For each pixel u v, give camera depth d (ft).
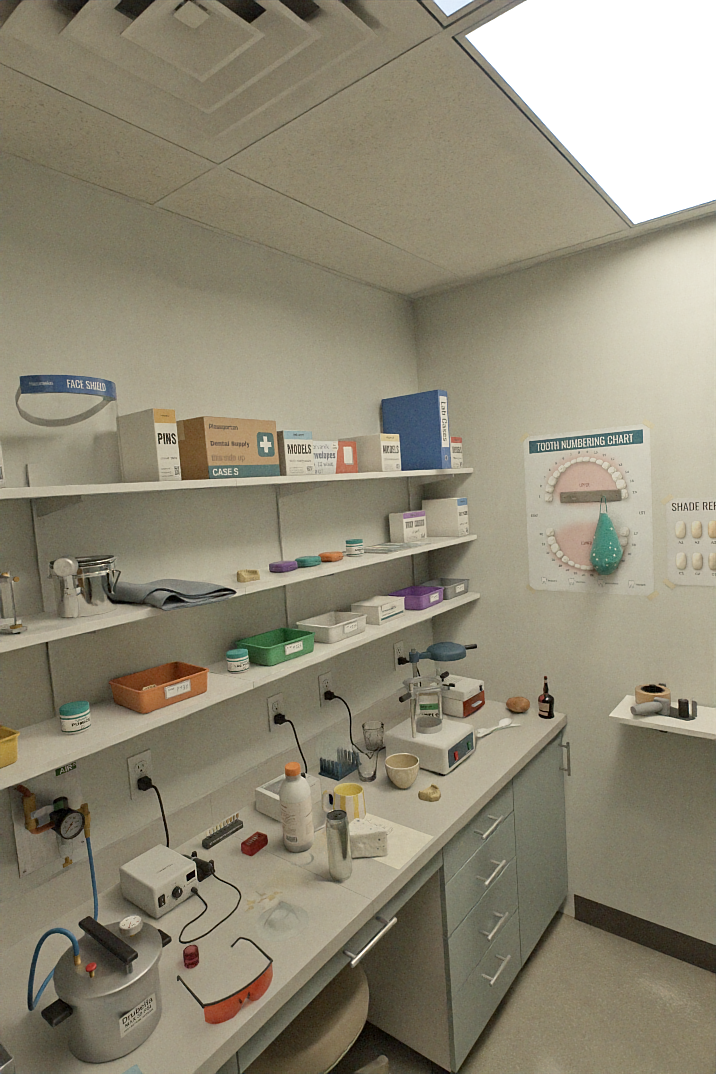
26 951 4.358
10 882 4.470
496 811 6.470
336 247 6.555
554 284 7.435
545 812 7.546
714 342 6.472
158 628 5.440
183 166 4.740
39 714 4.632
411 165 4.969
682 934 7.337
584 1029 6.537
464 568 8.643
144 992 3.561
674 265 6.622
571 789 8.017
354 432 7.636
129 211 5.217
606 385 7.192
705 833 7.062
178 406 5.604
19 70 3.579
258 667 5.629
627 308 6.959
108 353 5.068
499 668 8.475
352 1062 6.347
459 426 8.444
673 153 5.081
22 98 3.825
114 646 5.111
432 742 6.556
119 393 5.145
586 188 5.571
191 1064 3.401
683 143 4.933
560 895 7.952
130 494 5.225
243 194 5.247
